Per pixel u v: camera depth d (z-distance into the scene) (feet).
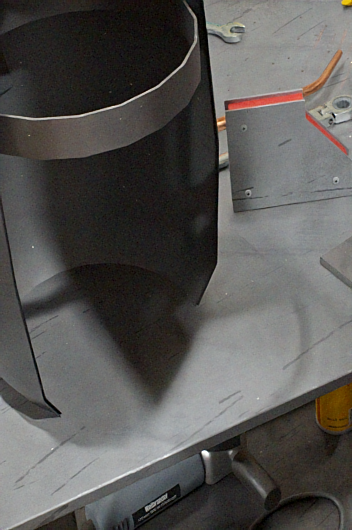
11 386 2.935
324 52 3.985
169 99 2.431
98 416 2.820
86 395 2.879
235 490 5.454
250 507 5.368
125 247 3.247
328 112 3.639
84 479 2.674
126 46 3.005
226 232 3.301
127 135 2.389
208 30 4.162
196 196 3.040
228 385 2.845
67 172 3.217
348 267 3.089
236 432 2.758
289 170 3.306
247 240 3.262
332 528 5.223
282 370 2.861
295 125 3.237
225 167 3.543
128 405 2.835
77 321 3.091
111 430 2.780
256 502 5.385
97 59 3.058
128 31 2.975
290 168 3.303
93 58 3.061
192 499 5.444
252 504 5.379
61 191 3.233
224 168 3.539
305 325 2.972
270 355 2.905
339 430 5.625
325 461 5.519
